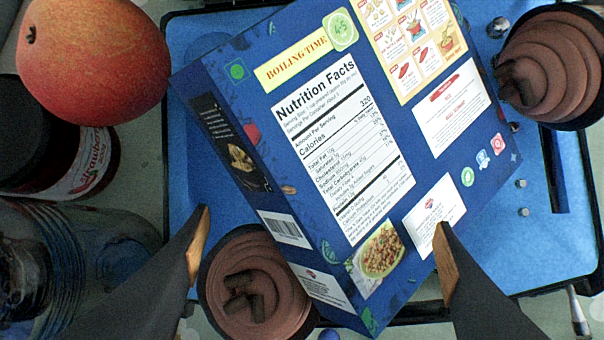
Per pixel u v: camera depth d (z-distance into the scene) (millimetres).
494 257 257
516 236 257
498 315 145
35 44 211
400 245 194
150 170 319
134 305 143
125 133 326
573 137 263
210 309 231
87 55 210
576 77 208
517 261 255
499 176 231
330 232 175
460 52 217
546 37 214
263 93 161
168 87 291
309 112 171
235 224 296
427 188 203
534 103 221
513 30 245
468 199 218
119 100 227
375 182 187
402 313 267
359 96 184
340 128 178
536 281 253
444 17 211
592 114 220
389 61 193
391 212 192
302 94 169
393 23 194
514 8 278
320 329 291
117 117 237
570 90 212
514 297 252
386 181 190
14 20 371
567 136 263
